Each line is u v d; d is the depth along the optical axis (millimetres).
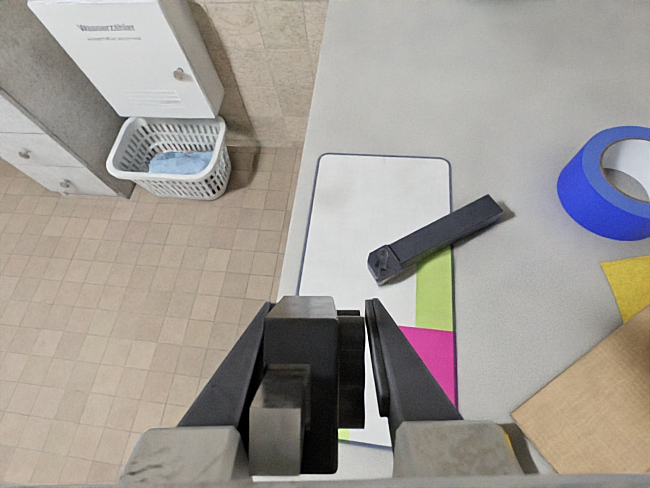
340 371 85
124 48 1049
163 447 54
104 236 1500
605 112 433
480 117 448
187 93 1186
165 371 1240
